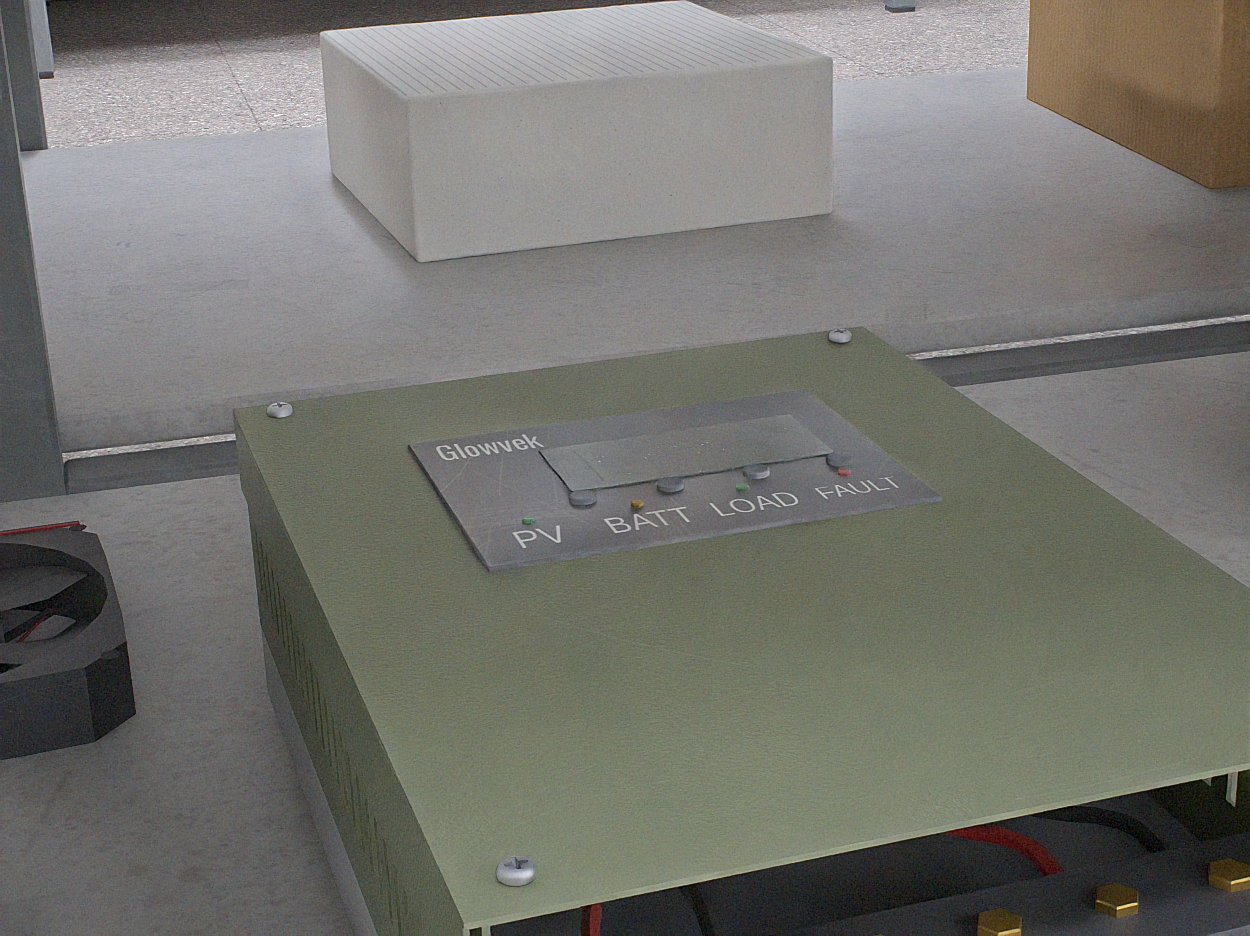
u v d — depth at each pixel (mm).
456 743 428
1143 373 919
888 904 496
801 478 555
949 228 1234
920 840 522
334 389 1001
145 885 559
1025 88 1610
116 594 674
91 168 1456
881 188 1330
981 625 472
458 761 421
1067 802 400
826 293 1118
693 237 1233
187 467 958
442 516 542
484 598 494
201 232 1281
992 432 586
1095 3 1434
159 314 1122
